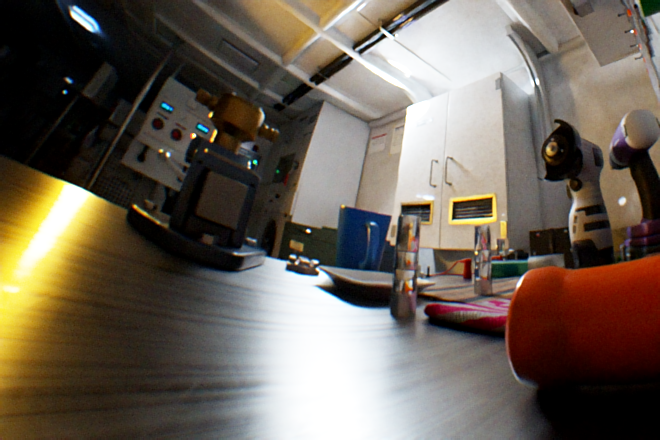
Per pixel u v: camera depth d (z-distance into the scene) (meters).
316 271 0.241
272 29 1.381
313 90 1.863
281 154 1.966
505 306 0.166
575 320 0.057
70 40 1.434
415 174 1.224
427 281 0.240
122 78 2.055
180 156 1.306
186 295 0.059
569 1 0.728
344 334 0.088
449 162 1.153
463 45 1.498
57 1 0.950
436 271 1.103
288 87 1.848
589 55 1.390
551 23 1.385
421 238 0.975
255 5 1.242
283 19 1.326
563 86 1.379
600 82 1.261
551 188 1.090
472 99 1.308
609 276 0.068
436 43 1.484
